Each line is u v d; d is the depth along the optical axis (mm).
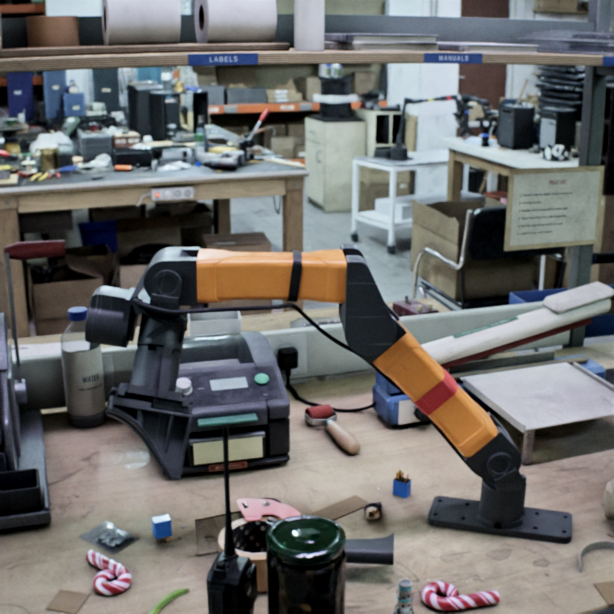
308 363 1703
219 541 1075
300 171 4407
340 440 1424
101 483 1317
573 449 1425
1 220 4034
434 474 1350
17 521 1167
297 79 9557
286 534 923
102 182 4111
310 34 1273
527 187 1730
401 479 1281
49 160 4417
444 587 1048
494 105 10404
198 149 4734
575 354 1848
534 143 5965
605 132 4637
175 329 1077
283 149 9141
